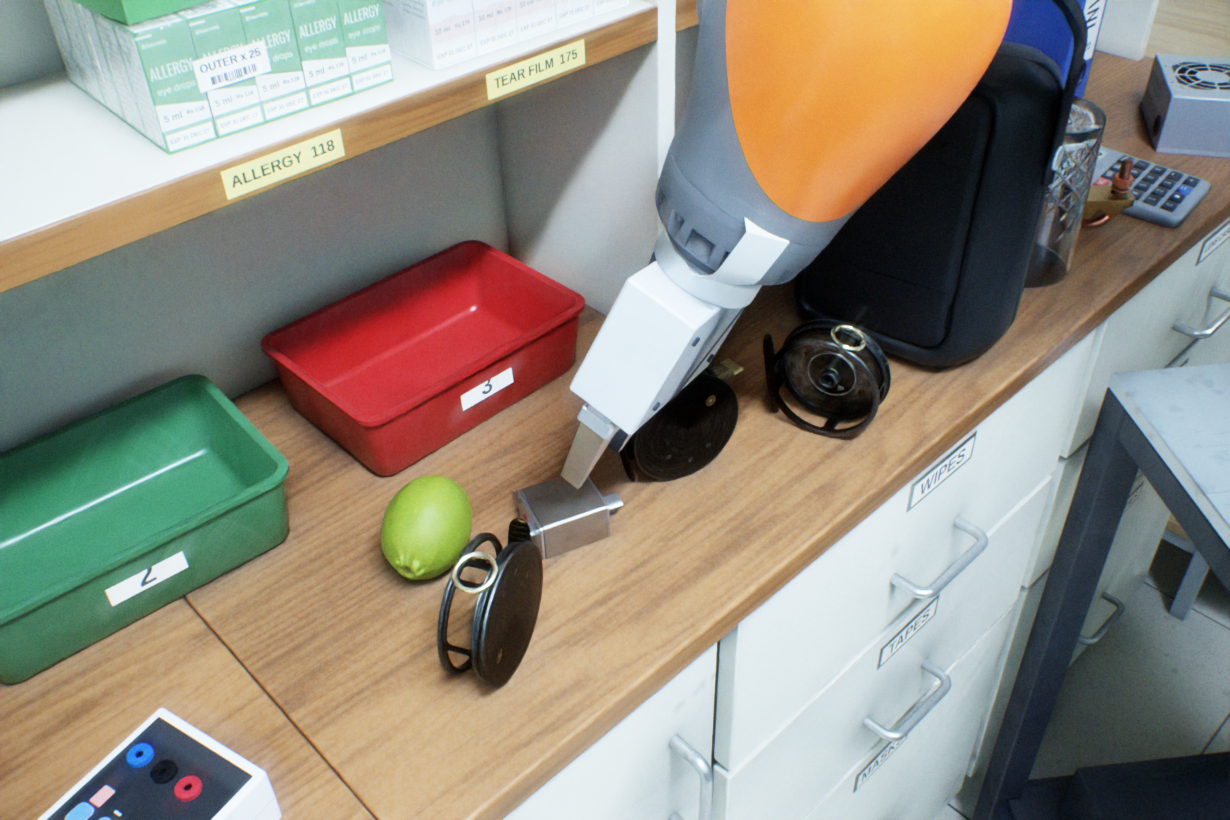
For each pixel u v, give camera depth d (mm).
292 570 751
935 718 1233
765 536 764
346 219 906
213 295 851
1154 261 1030
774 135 531
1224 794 1305
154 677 683
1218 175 1158
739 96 535
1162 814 1287
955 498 958
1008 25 1221
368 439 790
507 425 866
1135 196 1092
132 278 799
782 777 961
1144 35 1383
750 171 550
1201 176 1157
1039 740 1342
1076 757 1636
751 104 531
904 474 823
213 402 802
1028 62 782
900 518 887
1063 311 969
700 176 569
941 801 1436
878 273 876
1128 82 1352
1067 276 1013
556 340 879
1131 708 1700
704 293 616
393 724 652
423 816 604
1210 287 1249
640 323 611
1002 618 1249
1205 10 1609
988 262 835
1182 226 1078
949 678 1088
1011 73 773
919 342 885
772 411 865
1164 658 1772
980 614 1175
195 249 823
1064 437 1136
